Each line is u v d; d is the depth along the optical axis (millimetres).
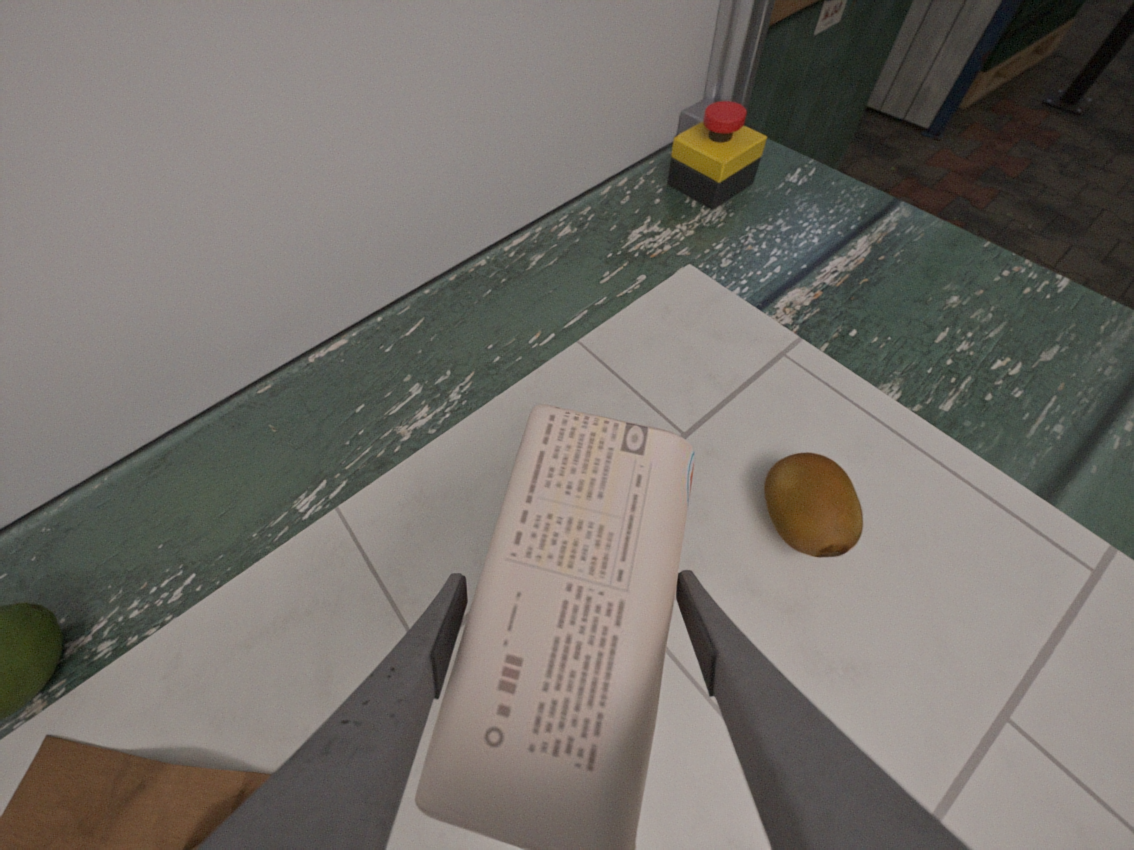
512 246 500
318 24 294
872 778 76
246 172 321
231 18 268
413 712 96
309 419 402
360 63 322
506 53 381
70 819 263
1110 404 359
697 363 404
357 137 351
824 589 304
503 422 386
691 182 508
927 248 458
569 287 463
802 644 289
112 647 315
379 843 77
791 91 1122
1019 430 353
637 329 428
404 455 377
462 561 329
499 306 456
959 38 1780
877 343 403
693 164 492
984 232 1699
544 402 394
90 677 306
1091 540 308
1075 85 2025
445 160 408
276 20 280
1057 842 235
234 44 276
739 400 382
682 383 394
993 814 242
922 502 329
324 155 345
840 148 1529
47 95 242
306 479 372
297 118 319
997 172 1871
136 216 298
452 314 455
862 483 339
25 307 291
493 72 385
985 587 298
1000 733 259
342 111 334
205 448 394
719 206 512
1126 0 2579
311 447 387
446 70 361
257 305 384
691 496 343
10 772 281
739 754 93
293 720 286
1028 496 326
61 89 244
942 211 1774
